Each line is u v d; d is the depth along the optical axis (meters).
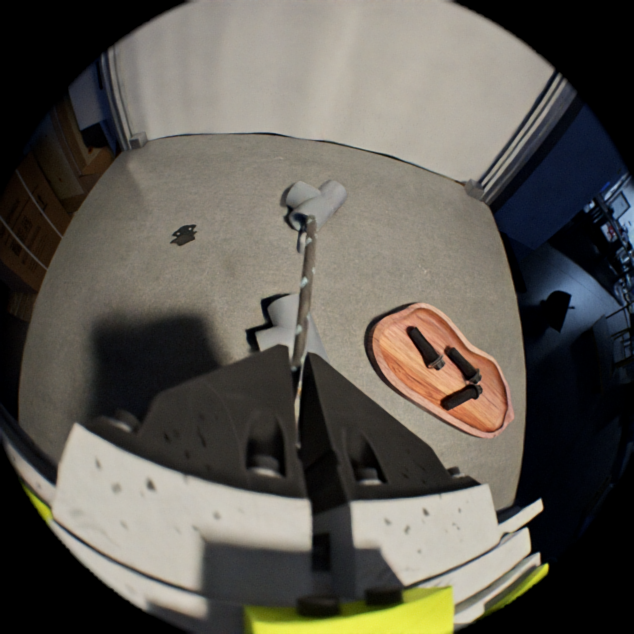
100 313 0.298
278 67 0.321
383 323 0.344
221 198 0.401
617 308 2.186
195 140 0.459
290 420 0.056
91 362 0.271
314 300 0.361
